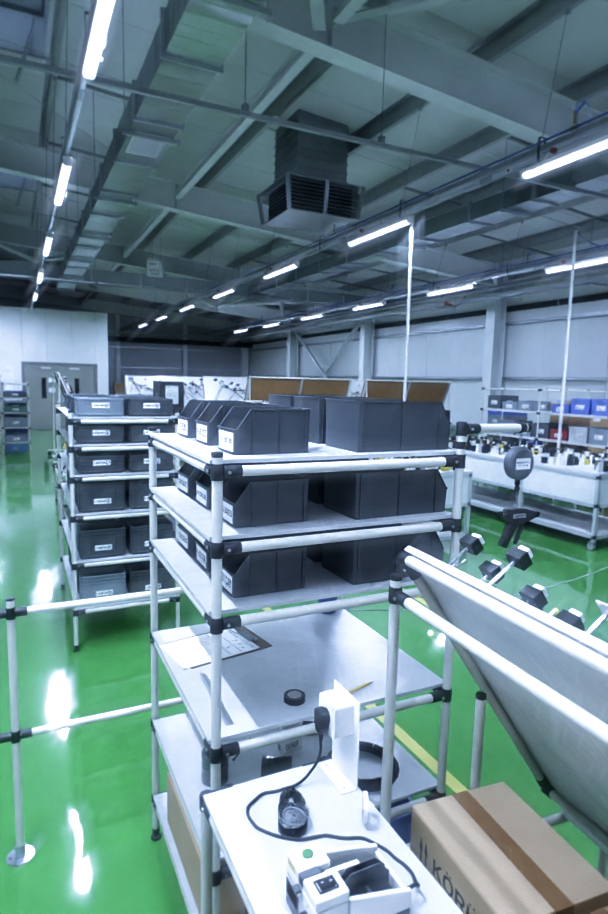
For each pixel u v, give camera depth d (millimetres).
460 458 1804
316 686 1889
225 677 1932
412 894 1104
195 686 1871
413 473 1820
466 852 1335
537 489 7471
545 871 1287
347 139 5461
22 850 2272
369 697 1830
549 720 1454
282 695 1830
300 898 1012
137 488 4076
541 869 1293
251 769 2032
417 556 1504
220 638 1536
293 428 1660
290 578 1716
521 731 1741
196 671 1967
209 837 1380
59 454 5006
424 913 1065
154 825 2379
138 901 2104
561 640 1048
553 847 1355
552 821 1818
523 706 1563
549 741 1568
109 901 2101
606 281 10980
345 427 1776
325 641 2218
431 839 1400
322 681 1921
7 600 2142
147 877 2206
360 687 1877
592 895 1229
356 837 1231
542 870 1290
